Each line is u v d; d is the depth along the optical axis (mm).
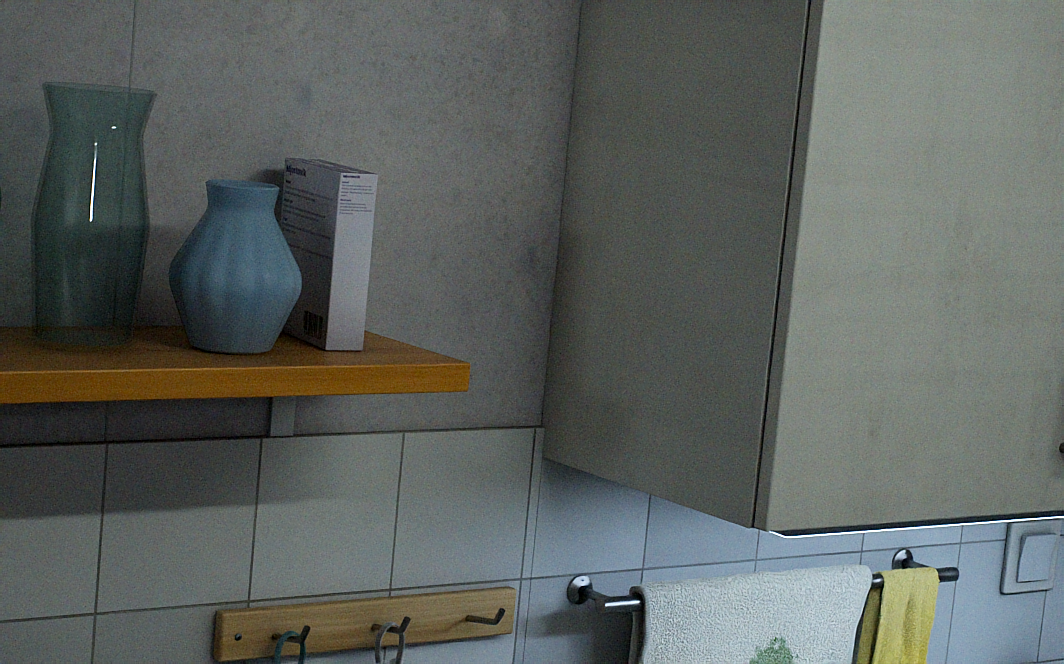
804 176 2105
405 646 2344
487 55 2294
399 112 2248
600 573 2470
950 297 2231
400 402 2303
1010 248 2266
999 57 2216
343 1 2194
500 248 2340
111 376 1897
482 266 2331
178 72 2111
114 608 2154
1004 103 2230
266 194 2010
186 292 2000
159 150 2113
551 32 2332
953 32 2177
